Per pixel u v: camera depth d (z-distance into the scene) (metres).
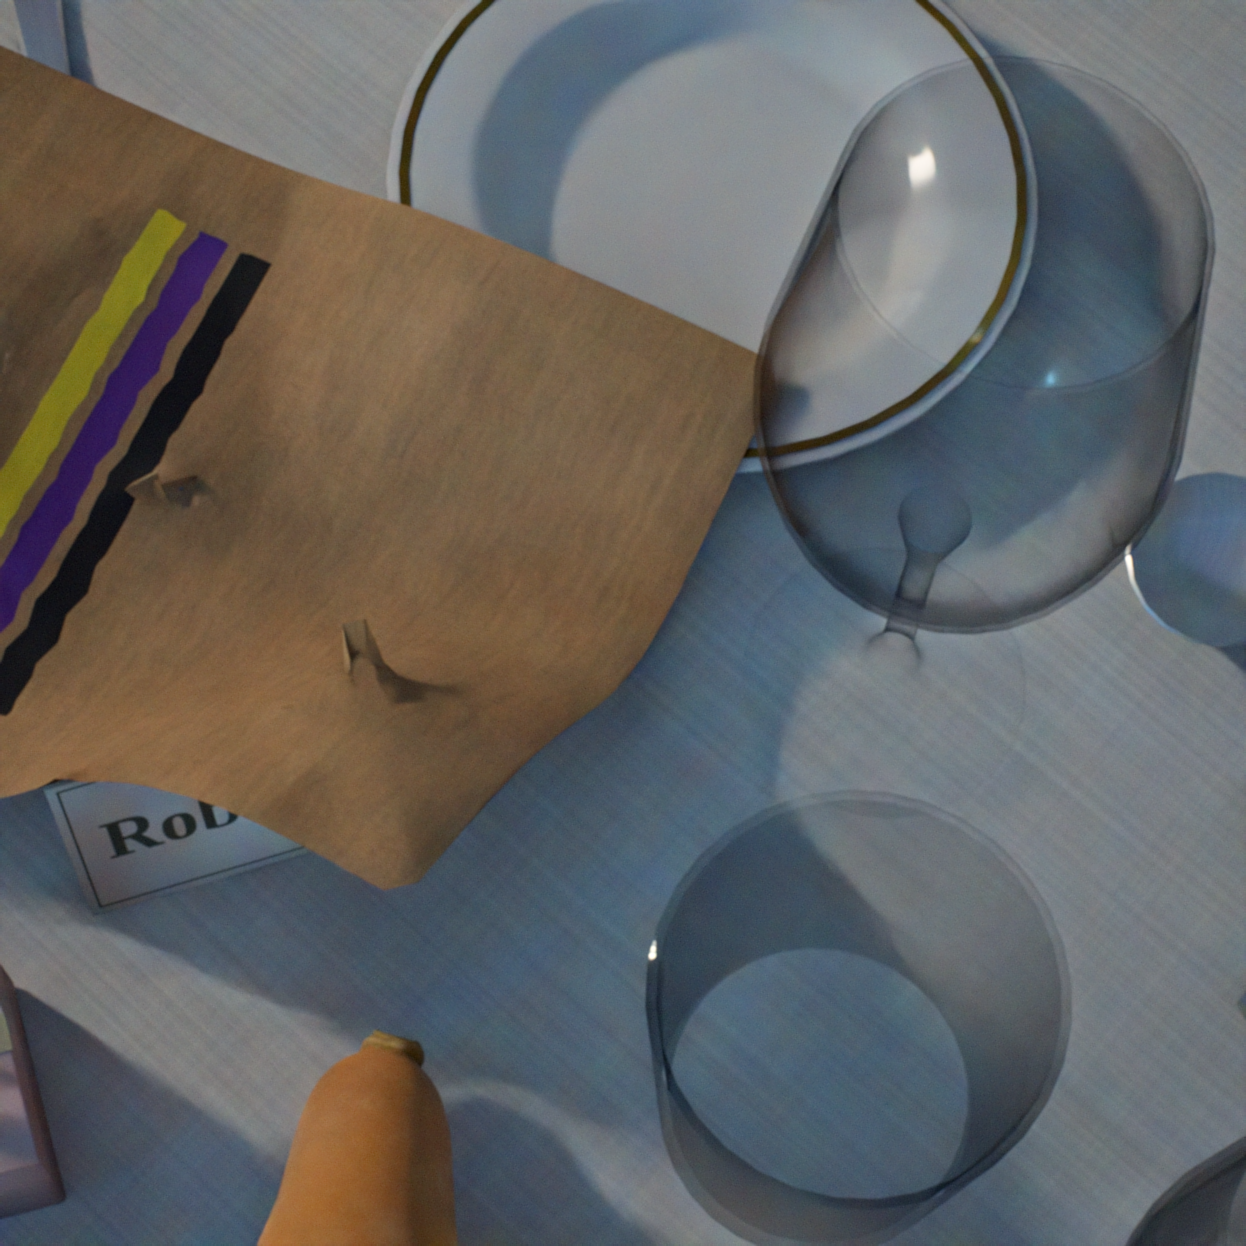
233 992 0.583
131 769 0.551
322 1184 0.529
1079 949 0.591
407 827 0.536
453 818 0.541
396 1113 0.541
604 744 0.608
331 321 0.637
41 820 0.598
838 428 0.624
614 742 0.608
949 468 0.638
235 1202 0.564
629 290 0.649
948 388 0.629
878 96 0.669
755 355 0.627
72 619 0.609
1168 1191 0.569
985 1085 0.578
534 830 0.599
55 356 0.629
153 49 0.680
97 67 0.678
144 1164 0.567
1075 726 0.612
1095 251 0.662
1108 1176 0.570
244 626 0.609
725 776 0.605
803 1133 0.574
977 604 0.624
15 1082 0.525
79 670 0.603
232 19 0.684
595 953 0.589
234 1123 0.571
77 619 0.609
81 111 0.655
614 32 0.674
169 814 0.573
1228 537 0.628
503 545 0.617
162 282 0.639
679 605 0.622
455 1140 0.571
